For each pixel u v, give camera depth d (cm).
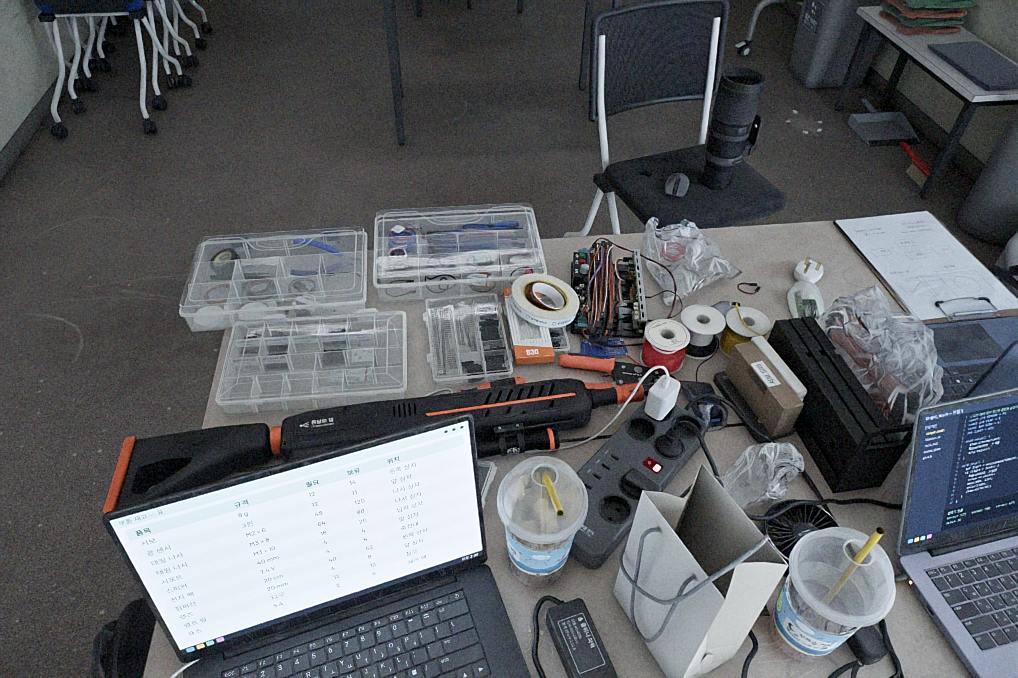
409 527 80.2
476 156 301.0
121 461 95.0
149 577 70.9
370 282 129.7
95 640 105.7
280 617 80.5
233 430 99.2
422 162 296.9
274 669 79.3
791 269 134.1
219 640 79.0
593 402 104.2
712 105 337.8
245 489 69.4
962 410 83.7
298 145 305.7
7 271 242.2
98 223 262.8
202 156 298.1
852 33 332.6
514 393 103.6
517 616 85.3
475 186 284.2
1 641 152.7
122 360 212.9
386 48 380.7
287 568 76.9
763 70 366.9
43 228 260.2
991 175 250.7
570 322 118.6
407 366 114.7
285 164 294.4
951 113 303.2
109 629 114.3
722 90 179.3
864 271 133.9
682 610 71.3
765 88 351.7
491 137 312.9
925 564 89.3
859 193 284.2
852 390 99.3
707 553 80.1
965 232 265.7
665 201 194.6
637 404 109.5
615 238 140.4
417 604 84.8
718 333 121.2
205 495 68.1
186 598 74.1
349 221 265.8
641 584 78.2
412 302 125.9
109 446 190.1
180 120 320.4
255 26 400.3
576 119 325.9
